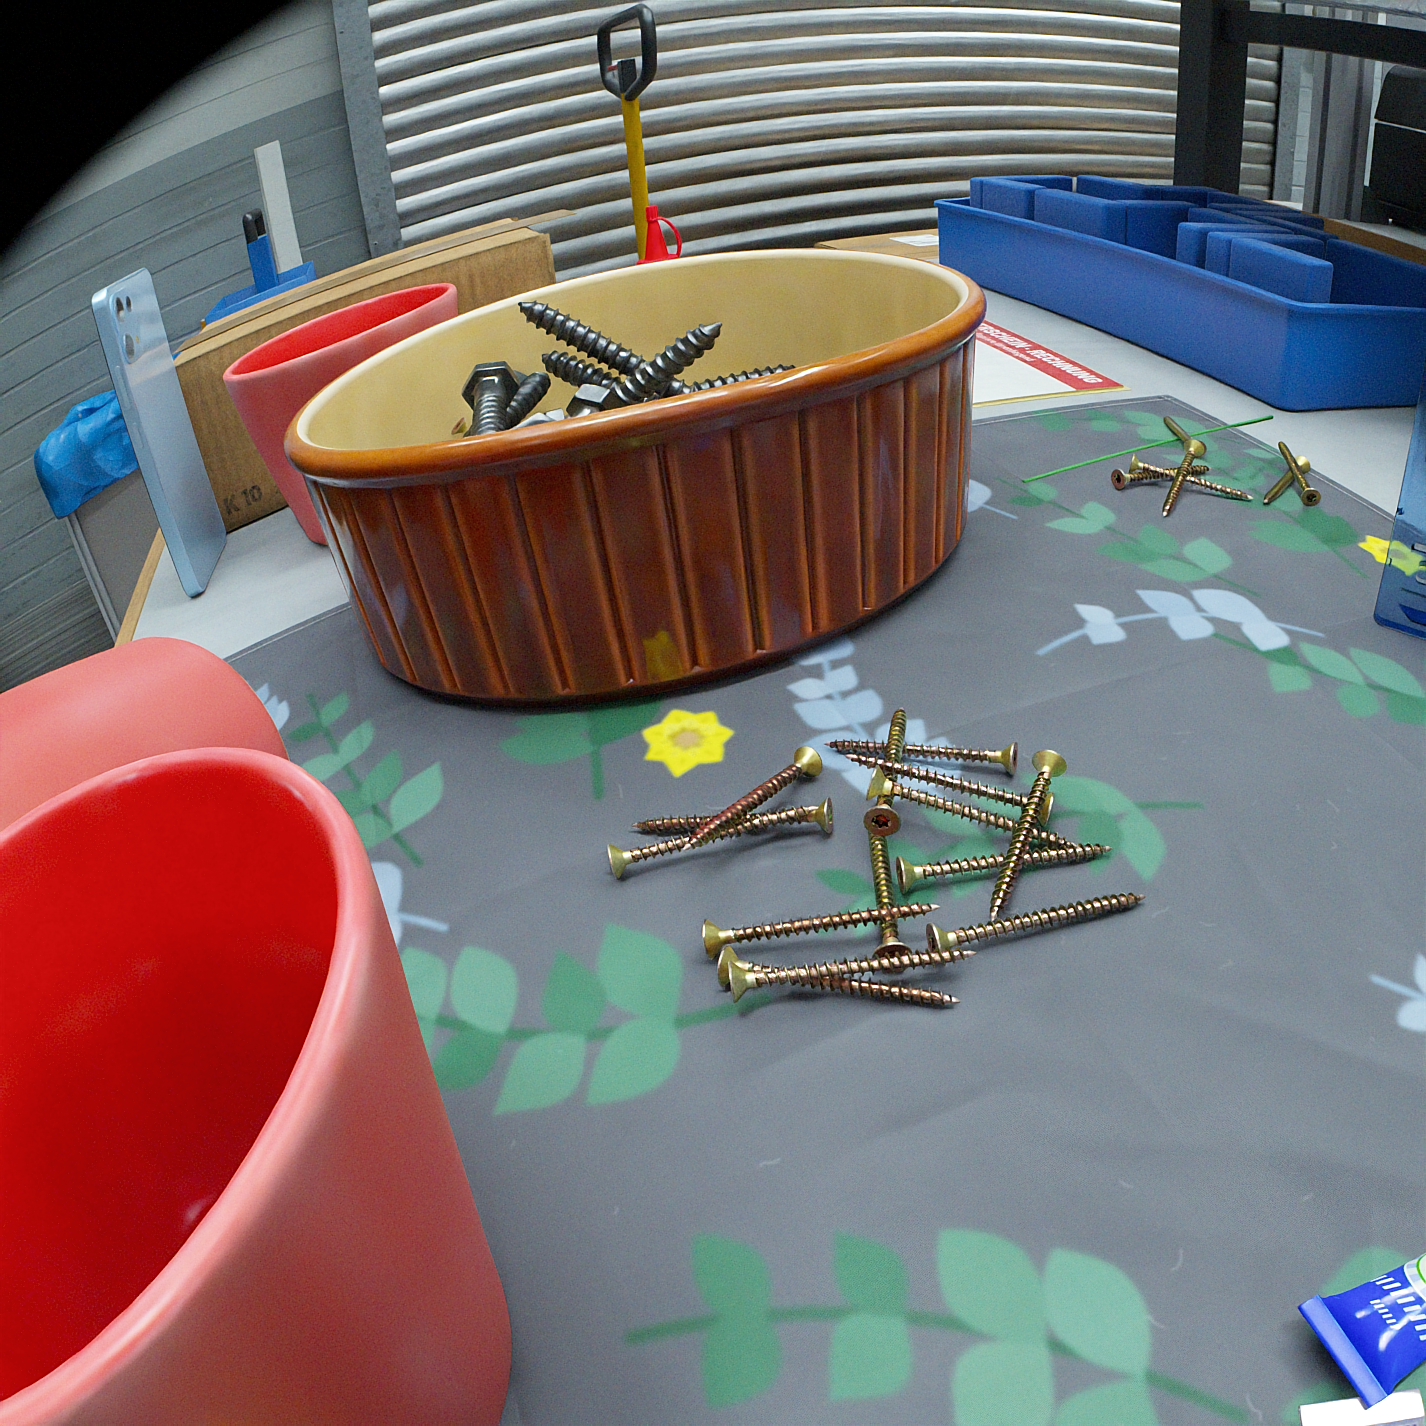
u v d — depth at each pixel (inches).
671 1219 7.46
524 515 9.19
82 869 5.08
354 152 59.98
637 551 9.75
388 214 66.62
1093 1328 6.94
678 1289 7.13
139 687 6.79
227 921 5.64
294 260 62.44
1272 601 12.62
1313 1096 8.03
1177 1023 8.47
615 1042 8.42
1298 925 9.11
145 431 12.06
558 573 9.76
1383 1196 7.48
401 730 11.32
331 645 12.85
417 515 9.18
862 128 81.08
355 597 10.94
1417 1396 6.25
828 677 11.48
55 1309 5.33
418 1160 4.62
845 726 10.89
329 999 3.76
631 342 14.65
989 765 10.45
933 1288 7.14
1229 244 16.95
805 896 9.37
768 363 15.13
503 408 11.69
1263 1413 6.53
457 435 13.90
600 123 69.88
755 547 10.24
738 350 15.00
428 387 12.95
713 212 82.58
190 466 14.28
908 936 9.06
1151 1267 7.20
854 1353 6.86
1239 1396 6.61
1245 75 22.77
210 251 61.74
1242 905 9.26
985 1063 8.26
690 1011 8.60
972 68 79.18
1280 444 15.29
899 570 11.80
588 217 77.18
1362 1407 6.22
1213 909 9.23
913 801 10.12
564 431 8.43
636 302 14.13
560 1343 6.87
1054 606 12.40
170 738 6.86
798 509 10.16
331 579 14.35
